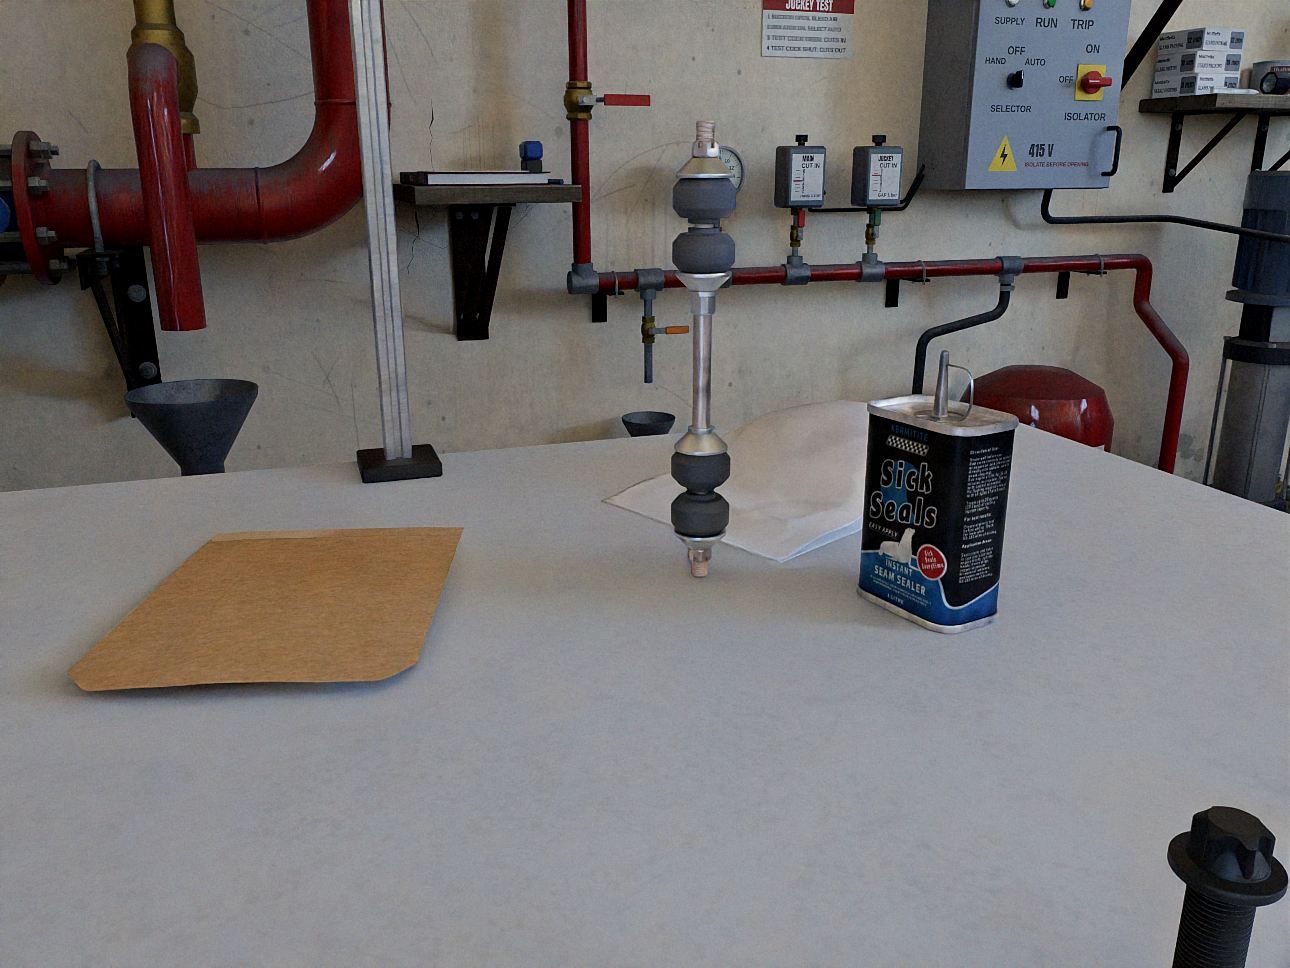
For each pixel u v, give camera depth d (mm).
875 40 2112
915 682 479
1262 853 256
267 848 363
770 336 2219
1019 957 312
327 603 550
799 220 2033
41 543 662
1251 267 2281
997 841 366
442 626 539
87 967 309
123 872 351
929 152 2170
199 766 413
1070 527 684
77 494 762
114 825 376
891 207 2211
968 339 2382
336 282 1906
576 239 1916
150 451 1883
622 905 335
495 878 347
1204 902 262
